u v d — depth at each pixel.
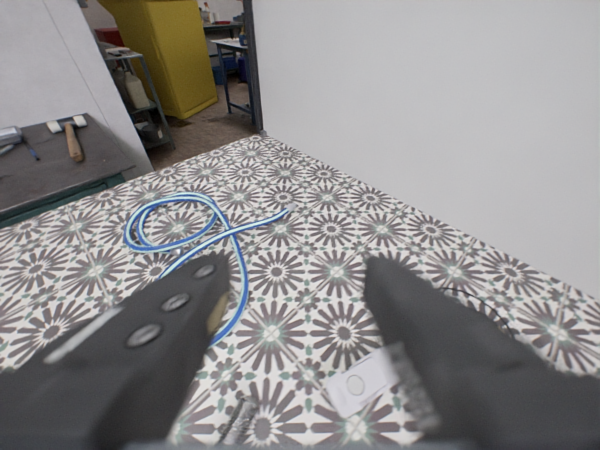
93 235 0.546
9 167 0.702
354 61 0.558
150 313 0.076
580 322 0.414
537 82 0.369
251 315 0.417
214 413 0.318
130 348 0.063
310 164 0.786
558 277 0.475
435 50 0.441
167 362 0.062
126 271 0.477
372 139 0.624
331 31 0.561
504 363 0.060
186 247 0.525
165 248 0.484
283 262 0.500
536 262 0.491
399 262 0.113
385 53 0.503
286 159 0.807
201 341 0.085
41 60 0.864
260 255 0.512
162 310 0.078
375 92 0.558
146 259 0.500
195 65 3.096
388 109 0.556
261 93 0.844
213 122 3.097
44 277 0.463
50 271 0.474
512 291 0.458
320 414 0.319
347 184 0.707
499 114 0.421
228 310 0.423
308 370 0.357
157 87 2.977
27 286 0.449
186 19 2.805
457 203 0.548
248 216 0.600
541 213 0.446
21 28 0.797
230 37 4.611
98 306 0.423
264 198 0.653
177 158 2.422
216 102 3.658
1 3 0.745
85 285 0.453
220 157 0.810
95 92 1.013
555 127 0.379
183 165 0.770
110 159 0.741
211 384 0.342
